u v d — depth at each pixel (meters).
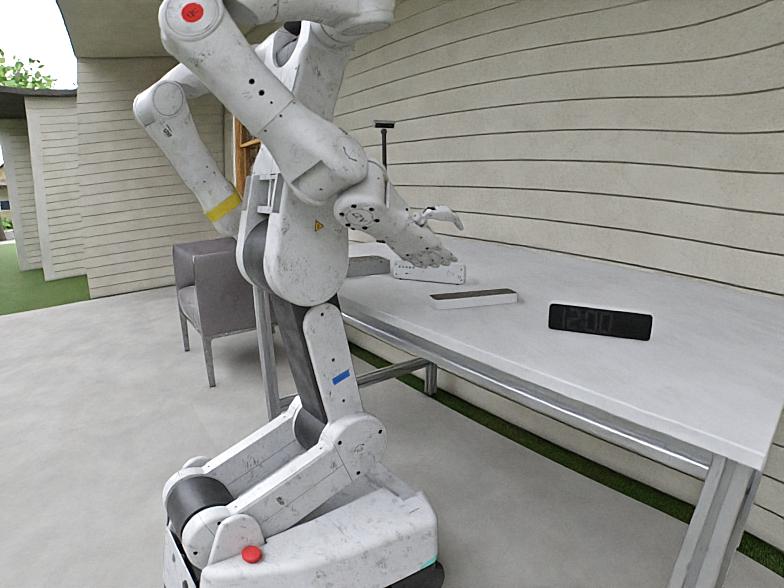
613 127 1.333
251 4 0.500
